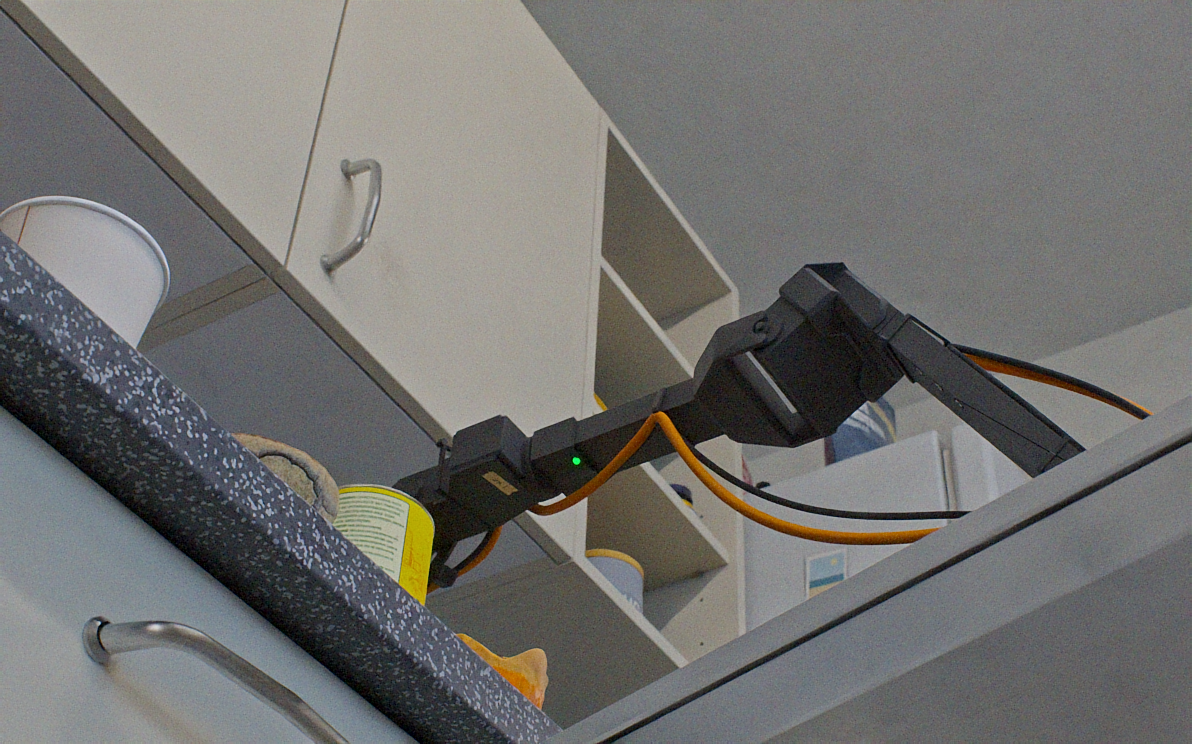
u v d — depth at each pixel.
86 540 0.773
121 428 0.771
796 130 2.640
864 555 2.080
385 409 1.598
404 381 1.581
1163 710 0.740
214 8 1.511
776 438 1.161
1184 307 2.881
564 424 1.198
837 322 1.101
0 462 0.743
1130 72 2.539
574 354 1.920
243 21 1.546
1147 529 0.604
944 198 2.728
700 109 2.618
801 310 1.096
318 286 1.508
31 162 1.396
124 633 0.751
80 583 0.761
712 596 2.120
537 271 1.908
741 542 2.165
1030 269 2.832
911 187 2.714
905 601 0.676
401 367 1.585
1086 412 2.861
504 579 1.783
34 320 0.733
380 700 0.925
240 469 0.823
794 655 0.708
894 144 2.653
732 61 2.551
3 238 0.733
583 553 1.778
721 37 2.521
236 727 0.819
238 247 1.457
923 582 0.674
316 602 0.862
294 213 1.513
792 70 2.559
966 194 2.720
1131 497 0.617
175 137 1.396
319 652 0.894
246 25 1.548
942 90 2.575
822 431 1.144
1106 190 2.704
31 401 0.760
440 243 1.732
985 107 2.595
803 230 2.788
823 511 1.036
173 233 1.447
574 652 1.875
